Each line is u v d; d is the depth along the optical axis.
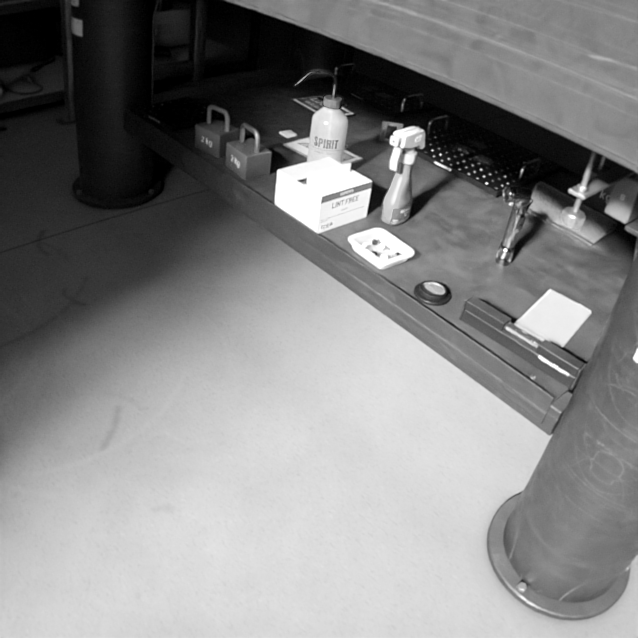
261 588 0.905
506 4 0.506
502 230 1.269
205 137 1.372
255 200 1.248
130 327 1.322
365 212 1.233
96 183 1.663
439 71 0.584
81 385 1.176
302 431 1.157
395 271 1.103
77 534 0.931
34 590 0.846
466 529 1.025
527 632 0.883
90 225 1.612
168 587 0.886
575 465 0.799
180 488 1.027
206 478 1.050
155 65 2.244
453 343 0.988
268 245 1.627
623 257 1.253
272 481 1.062
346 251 1.134
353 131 1.582
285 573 0.929
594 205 1.411
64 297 1.373
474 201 1.355
